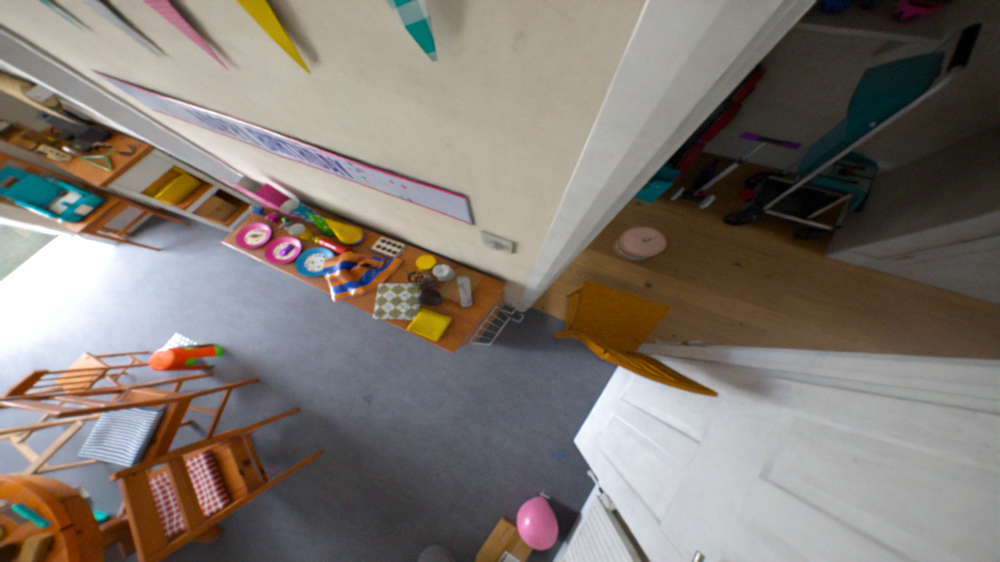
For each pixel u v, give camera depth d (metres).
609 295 1.303
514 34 0.180
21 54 1.036
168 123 0.877
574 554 1.150
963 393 0.449
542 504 1.337
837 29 1.068
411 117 0.312
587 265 1.825
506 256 0.702
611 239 1.869
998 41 1.078
